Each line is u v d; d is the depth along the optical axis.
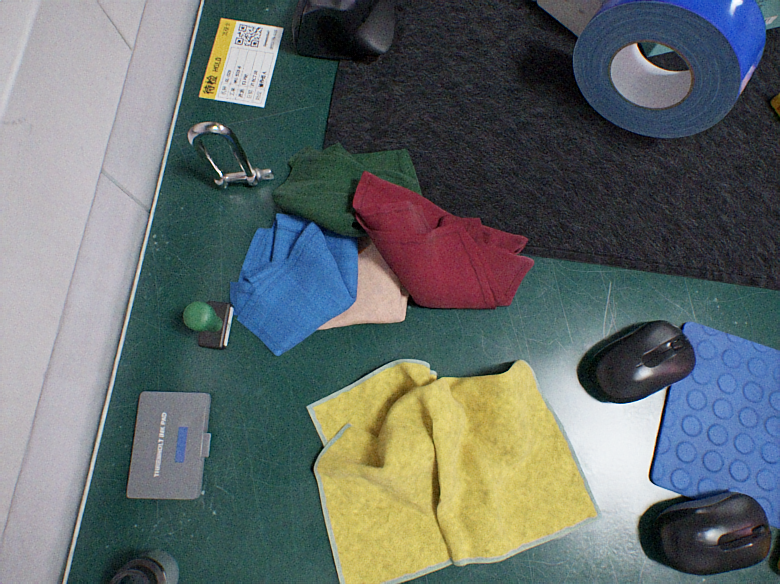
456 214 0.507
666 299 0.496
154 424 0.445
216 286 0.489
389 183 0.476
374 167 0.504
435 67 0.546
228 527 0.440
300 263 0.471
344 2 0.473
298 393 0.468
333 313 0.455
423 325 0.485
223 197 0.511
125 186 0.491
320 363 0.474
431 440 0.423
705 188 0.520
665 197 0.516
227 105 0.535
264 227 0.504
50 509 0.432
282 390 0.468
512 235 0.495
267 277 0.473
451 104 0.536
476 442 0.449
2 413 0.312
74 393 0.447
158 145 0.546
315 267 0.461
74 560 0.431
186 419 0.447
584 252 0.501
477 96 0.539
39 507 0.417
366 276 0.473
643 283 0.499
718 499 0.432
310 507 0.445
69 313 0.428
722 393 0.472
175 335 0.478
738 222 0.512
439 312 0.488
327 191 0.480
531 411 0.458
